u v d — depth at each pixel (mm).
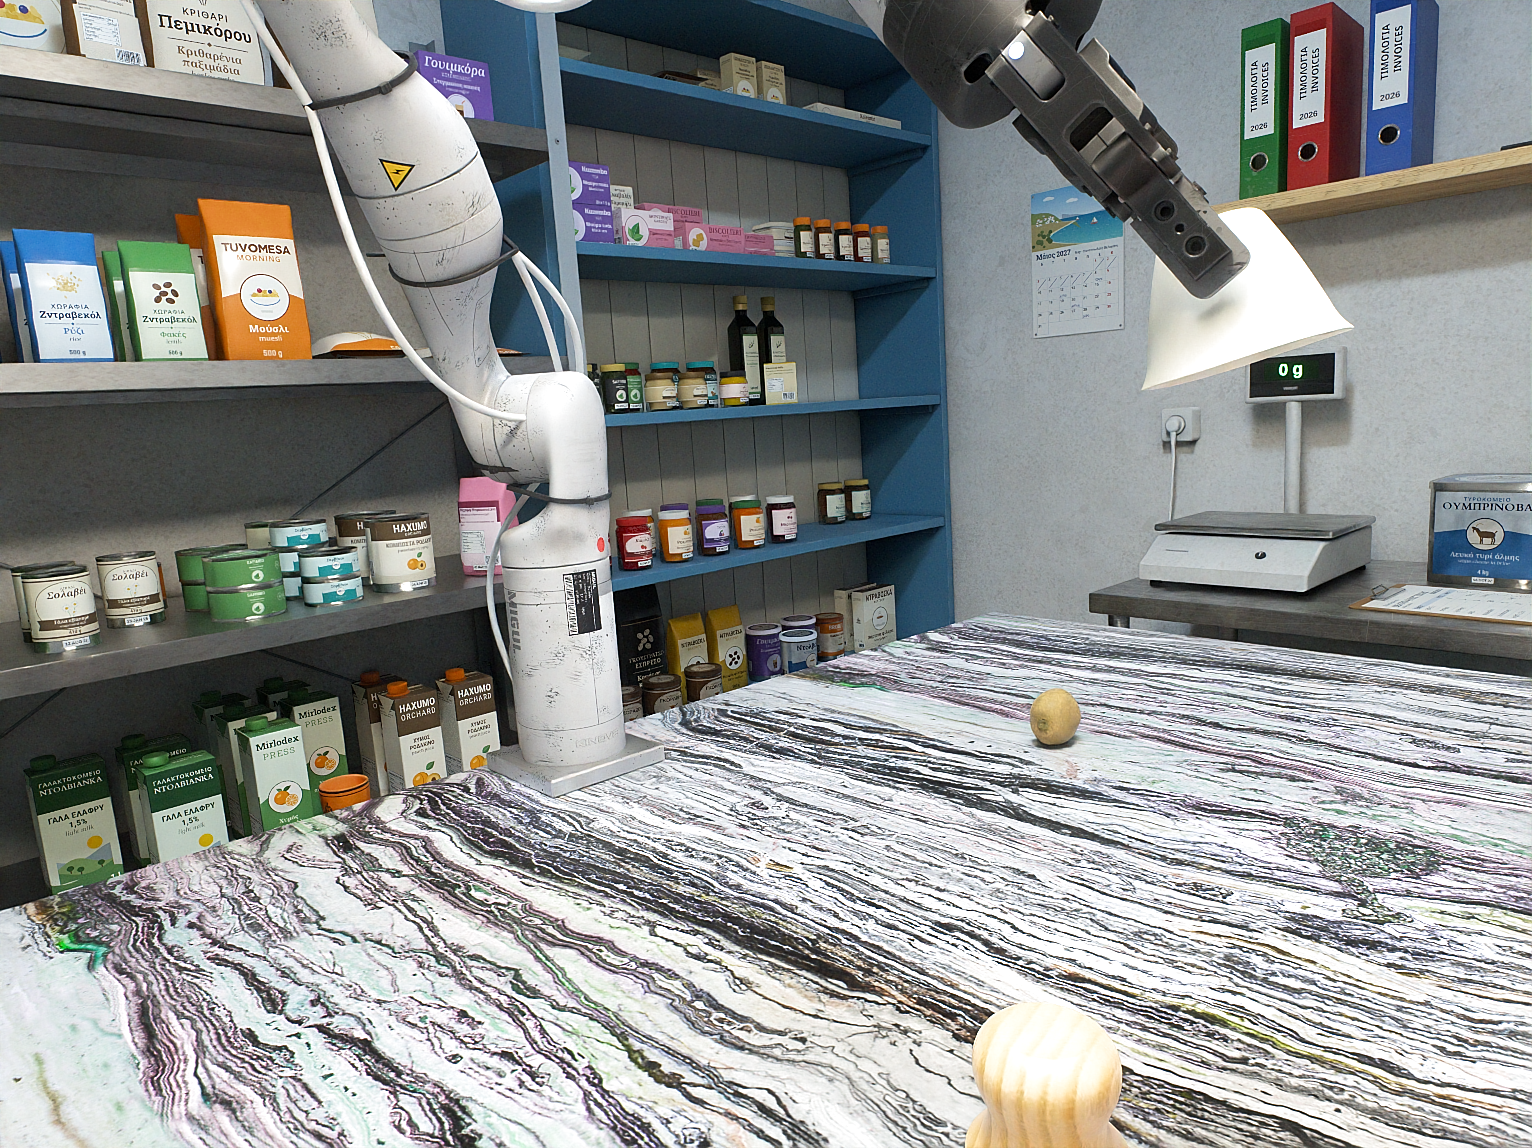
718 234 2169
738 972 561
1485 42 1779
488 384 840
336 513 1919
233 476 1793
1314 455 2087
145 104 1407
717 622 2437
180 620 1494
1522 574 1677
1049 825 726
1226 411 2201
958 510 2758
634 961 580
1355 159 1914
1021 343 2537
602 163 2238
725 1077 474
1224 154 2121
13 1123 473
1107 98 329
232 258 1434
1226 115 2106
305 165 1774
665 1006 534
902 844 710
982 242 2572
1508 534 1682
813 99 2657
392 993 563
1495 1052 457
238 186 1763
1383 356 1969
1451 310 1877
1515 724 868
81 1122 471
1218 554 1841
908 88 2584
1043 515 2569
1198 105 2143
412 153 674
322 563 1527
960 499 2747
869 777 841
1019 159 2461
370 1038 522
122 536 1685
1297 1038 475
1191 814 729
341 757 1698
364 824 810
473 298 762
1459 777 764
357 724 1785
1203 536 1906
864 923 606
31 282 1272
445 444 2056
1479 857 638
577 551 848
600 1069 485
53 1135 463
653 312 2362
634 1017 526
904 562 2842
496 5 1835
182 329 1394
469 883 693
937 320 2632
